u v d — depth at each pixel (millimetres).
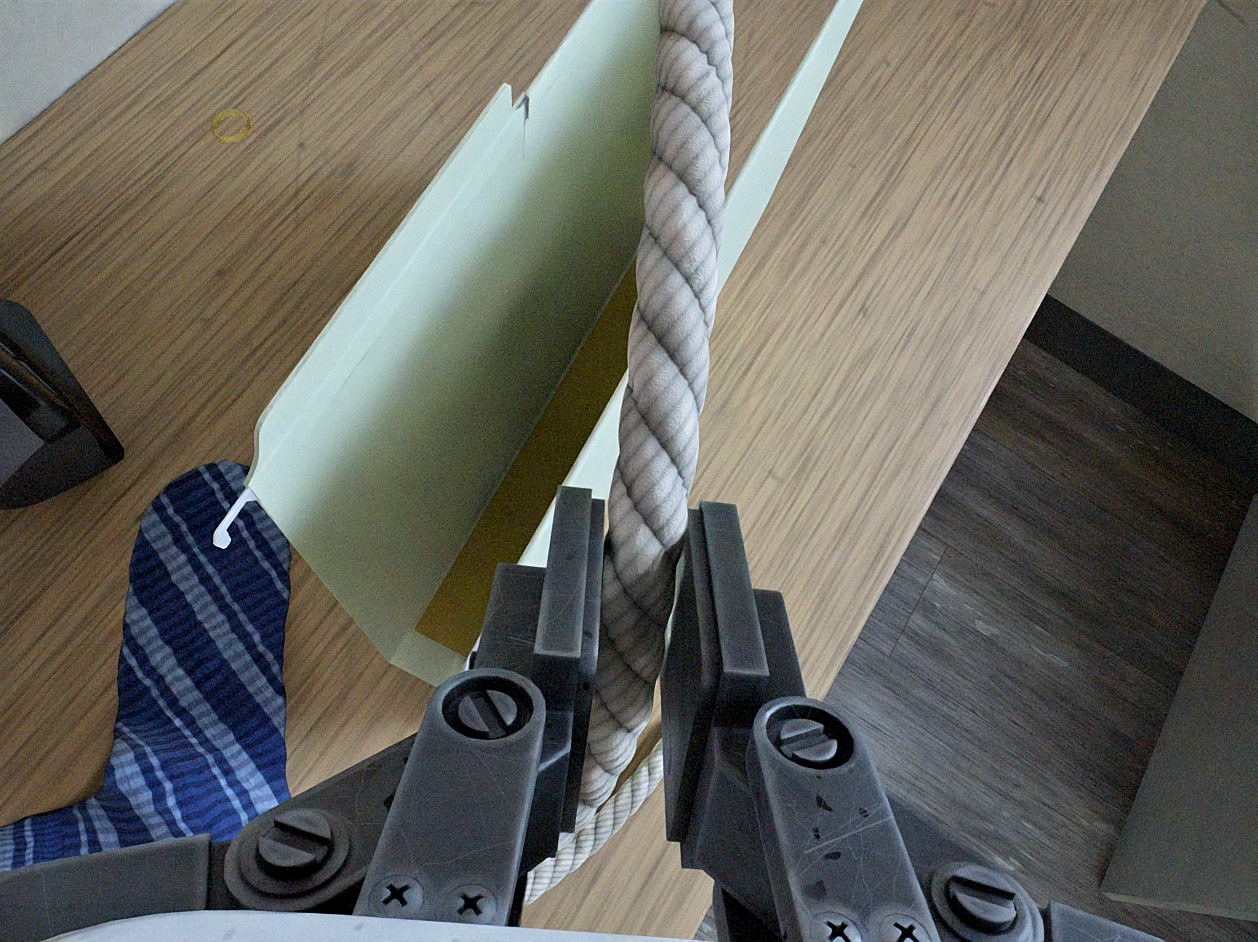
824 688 435
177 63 500
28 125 476
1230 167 1011
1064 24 603
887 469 477
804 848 85
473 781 87
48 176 467
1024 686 1205
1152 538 1304
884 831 88
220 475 425
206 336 450
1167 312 1209
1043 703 1201
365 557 297
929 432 488
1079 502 1307
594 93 290
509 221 271
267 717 392
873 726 1160
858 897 82
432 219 211
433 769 88
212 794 368
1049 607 1247
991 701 1192
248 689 392
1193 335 1215
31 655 392
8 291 444
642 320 125
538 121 249
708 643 108
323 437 214
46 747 381
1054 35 598
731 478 464
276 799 381
